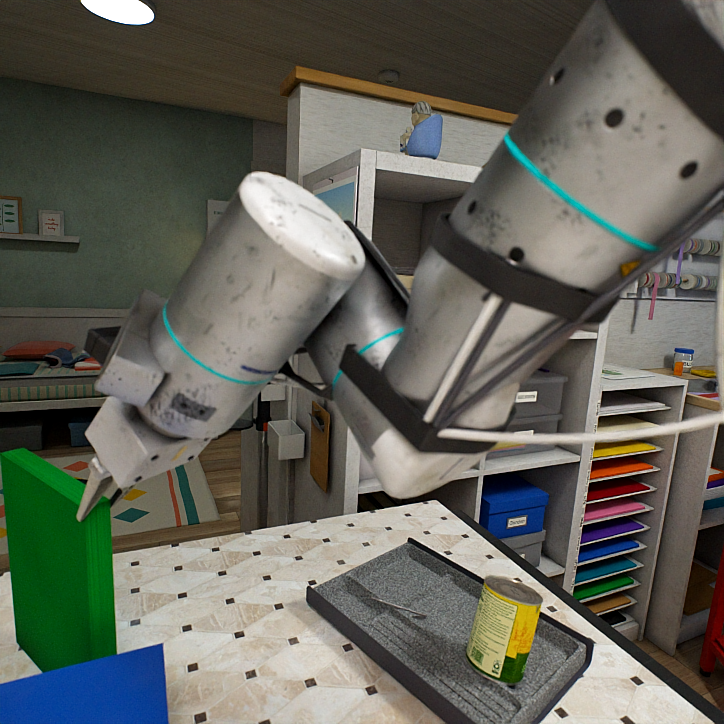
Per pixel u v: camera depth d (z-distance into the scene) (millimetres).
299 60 2948
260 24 2529
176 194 4074
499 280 251
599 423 1633
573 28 2405
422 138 1122
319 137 1352
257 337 333
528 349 278
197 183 4123
